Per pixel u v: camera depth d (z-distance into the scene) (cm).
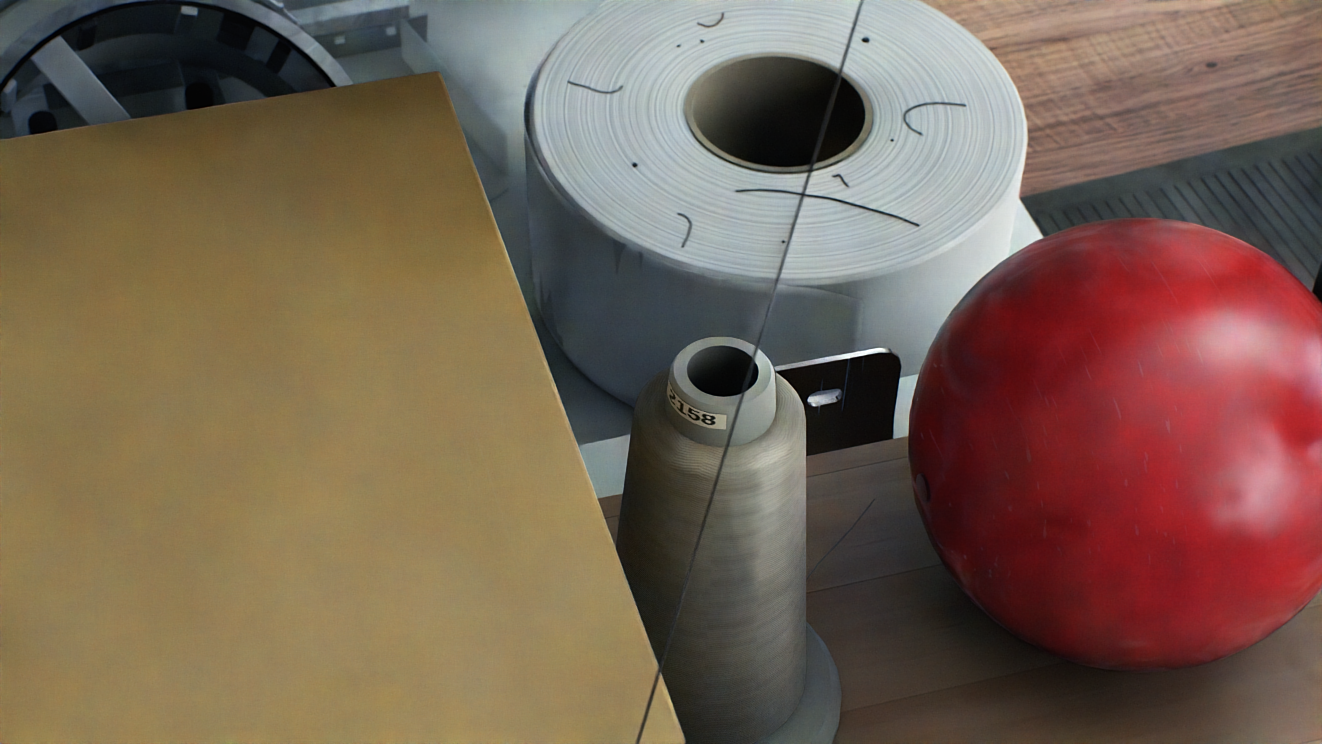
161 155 51.8
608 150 110.5
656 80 114.2
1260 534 60.0
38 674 42.1
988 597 63.4
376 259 49.7
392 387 47.2
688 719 62.4
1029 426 60.5
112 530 44.4
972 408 61.8
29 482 45.2
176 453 45.8
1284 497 60.0
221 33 109.3
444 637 42.9
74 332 48.0
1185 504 59.4
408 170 51.6
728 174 109.6
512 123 127.3
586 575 44.0
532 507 45.1
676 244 106.2
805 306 105.5
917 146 111.3
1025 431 60.5
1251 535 59.9
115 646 42.6
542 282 115.4
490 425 46.5
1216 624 61.4
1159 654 62.4
